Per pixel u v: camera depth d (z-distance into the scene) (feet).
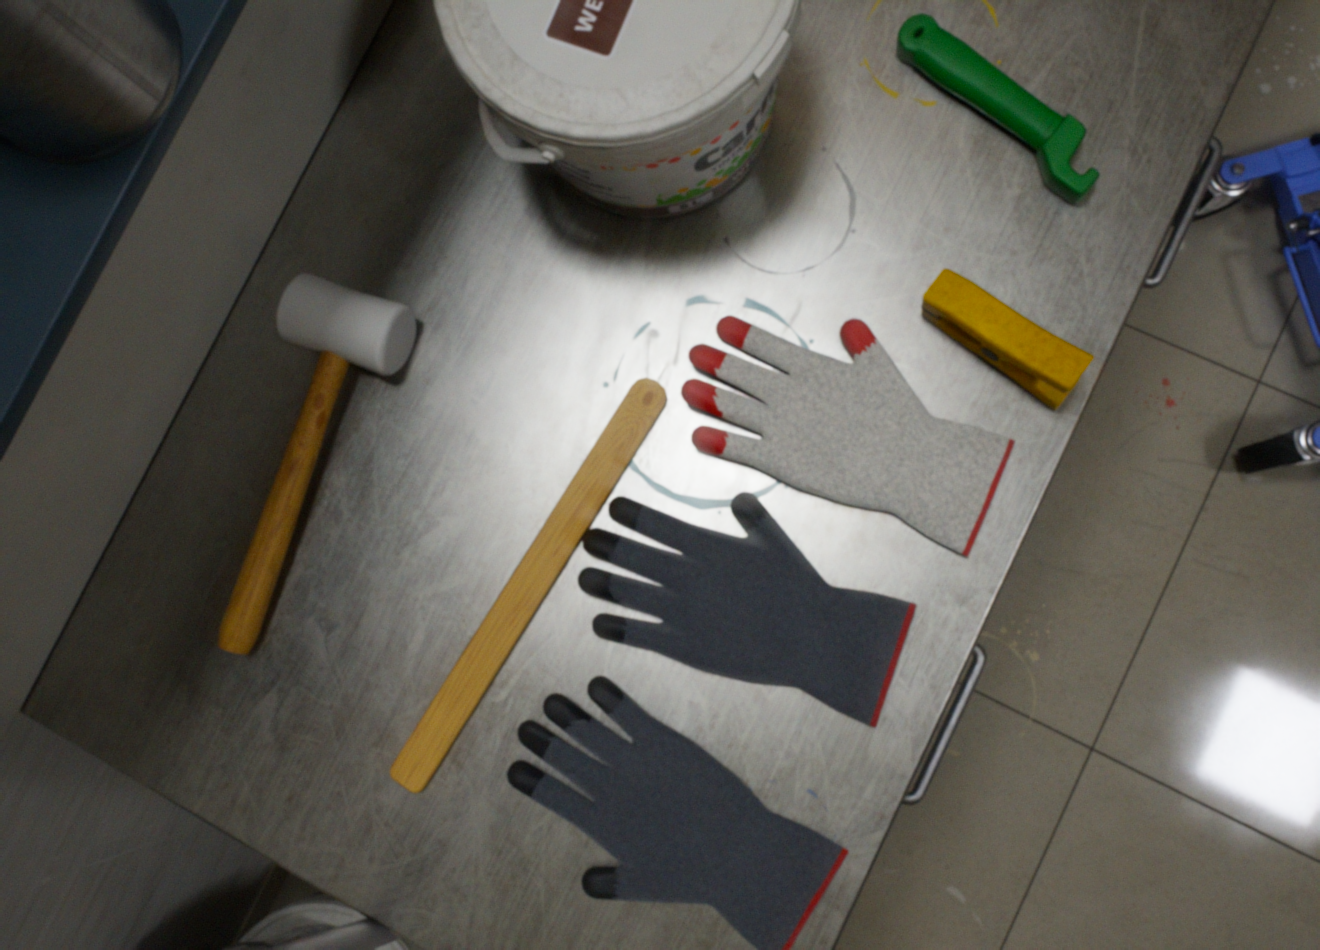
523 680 2.727
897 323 2.729
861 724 2.615
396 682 2.766
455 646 2.759
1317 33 5.568
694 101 2.174
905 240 2.754
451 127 2.945
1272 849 5.104
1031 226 2.720
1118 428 5.435
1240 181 5.050
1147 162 2.705
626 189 2.600
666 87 2.197
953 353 2.702
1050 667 5.328
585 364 2.814
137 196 1.910
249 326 2.941
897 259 2.750
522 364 2.834
